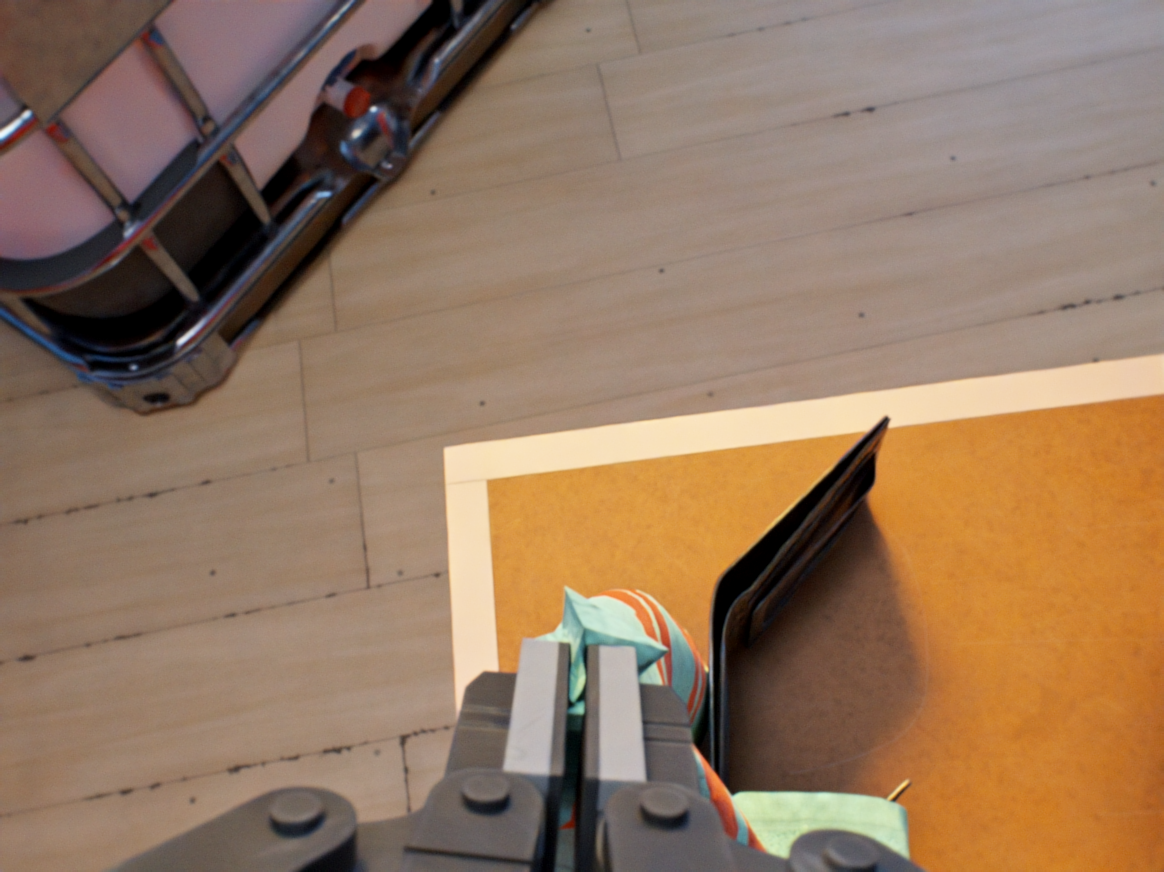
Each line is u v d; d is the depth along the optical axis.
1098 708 0.429
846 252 1.557
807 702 0.441
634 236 1.604
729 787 0.431
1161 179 1.552
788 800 0.353
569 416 1.498
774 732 0.438
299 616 1.423
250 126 1.404
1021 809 0.417
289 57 1.370
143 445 1.549
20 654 1.442
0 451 1.569
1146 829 0.410
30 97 1.077
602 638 0.156
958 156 1.602
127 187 1.285
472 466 0.498
